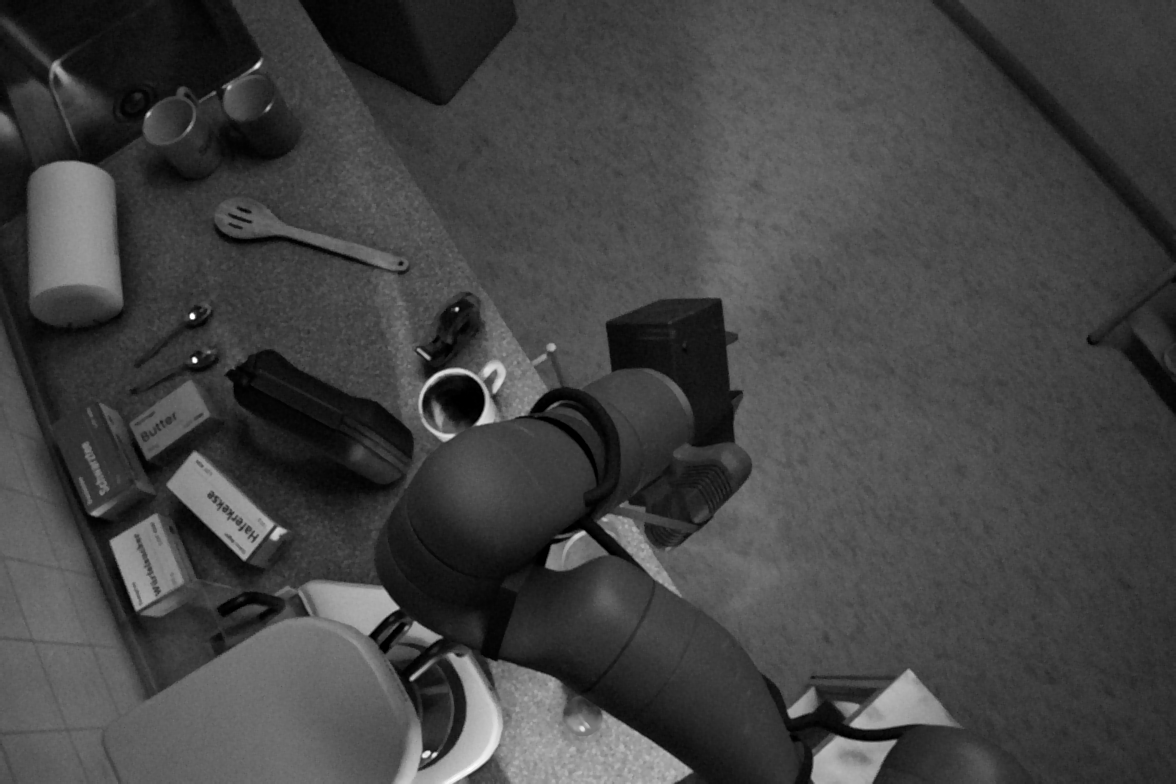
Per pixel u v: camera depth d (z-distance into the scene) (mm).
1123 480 1833
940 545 1836
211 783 639
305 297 1143
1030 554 1810
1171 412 1865
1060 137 2093
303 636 666
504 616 418
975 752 438
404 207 1168
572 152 2206
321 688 653
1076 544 1805
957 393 1930
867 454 1910
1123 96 1854
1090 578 1781
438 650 824
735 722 417
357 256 1140
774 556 1866
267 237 1176
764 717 424
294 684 656
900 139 2131
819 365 1981
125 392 1129
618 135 2208
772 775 417
